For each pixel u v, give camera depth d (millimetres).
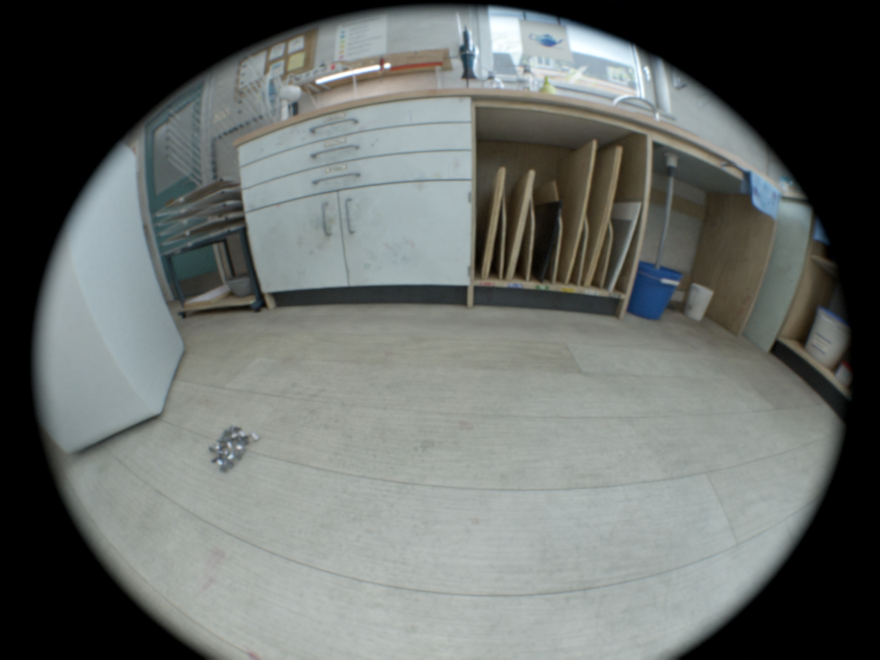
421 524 290
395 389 542
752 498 214
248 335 812
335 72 531
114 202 236
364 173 658
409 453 397
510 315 897
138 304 417
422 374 588
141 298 438
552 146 870
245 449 379
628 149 571
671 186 583
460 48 462
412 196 704
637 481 315
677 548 200
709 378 537
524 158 938
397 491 335
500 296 951
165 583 128
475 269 1073
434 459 387
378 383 560
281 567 213
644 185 569
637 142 504
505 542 262
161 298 585
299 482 335
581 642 127
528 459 380
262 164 616
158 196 1035
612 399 493
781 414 357
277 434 419
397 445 411
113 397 295
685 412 434
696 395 479
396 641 148
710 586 128
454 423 455
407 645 144
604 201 682
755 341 749
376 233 792
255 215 750
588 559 224
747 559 130
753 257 625
